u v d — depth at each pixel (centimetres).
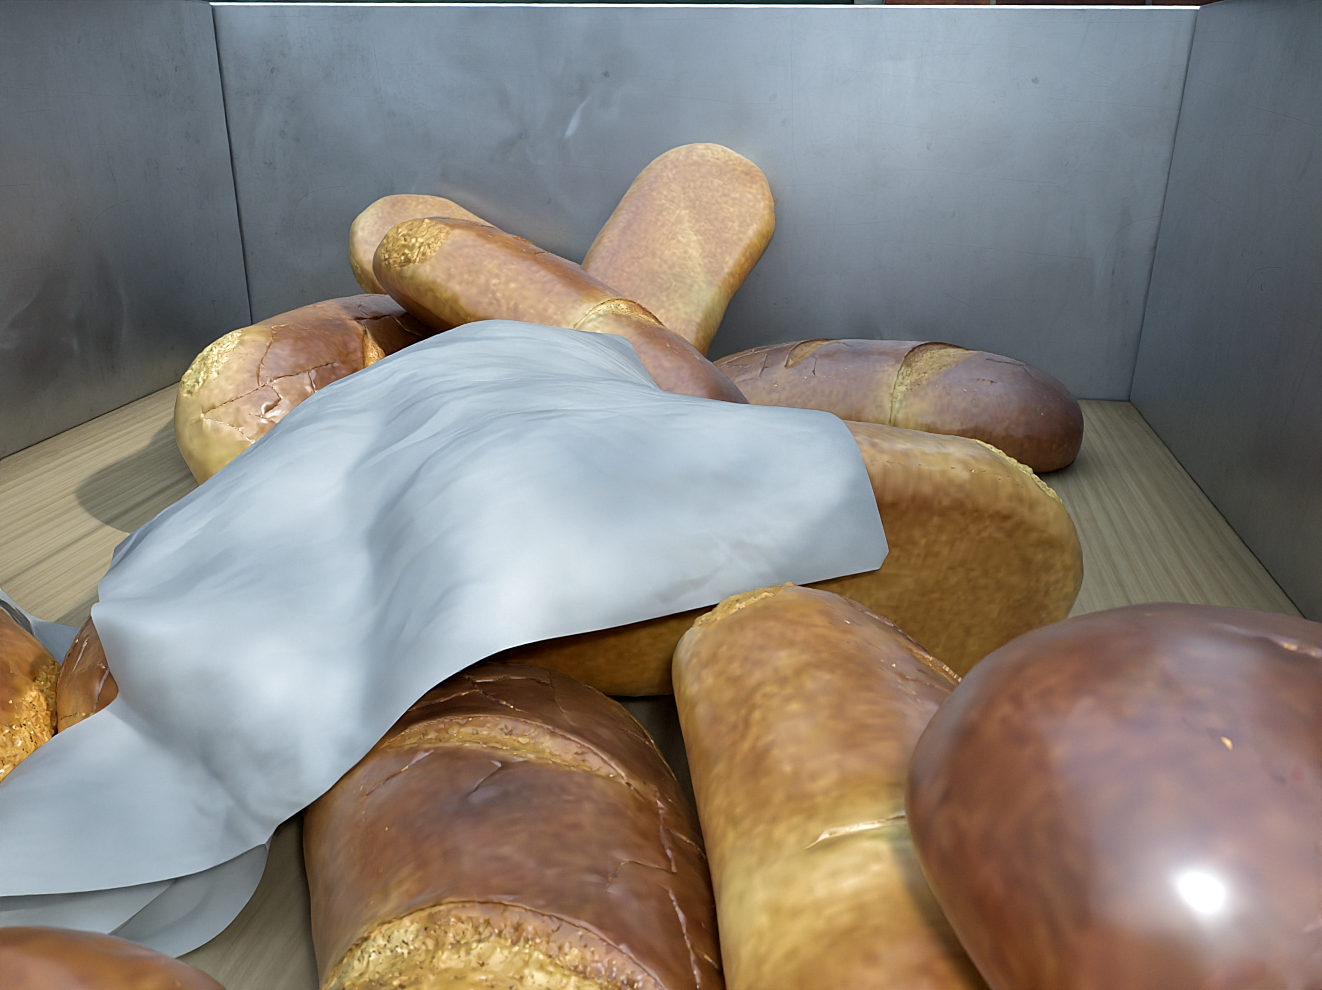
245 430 57.1
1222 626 17.8
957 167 88.0
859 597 41.8
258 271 102.3
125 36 83.3
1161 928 13.7
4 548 60.7
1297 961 13.2
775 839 23.1
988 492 41.2
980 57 84.8
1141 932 13.9
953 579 42.5
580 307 61.7
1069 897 14.5
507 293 61.6
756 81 88.4
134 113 85.0
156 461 74.5
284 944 33.5
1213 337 71.7
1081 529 65.4
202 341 96.3
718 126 90.2
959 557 42.0
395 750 31.5
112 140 82.8
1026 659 17.7
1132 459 77.8
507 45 90.9
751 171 87.2
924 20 84.6
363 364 63.5
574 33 89.6
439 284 61.8
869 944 19.4
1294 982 13.1
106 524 64.1
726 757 26.3
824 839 22.3
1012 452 72.1
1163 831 14.2
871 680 26.8
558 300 61.9
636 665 41.0
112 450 76.5
